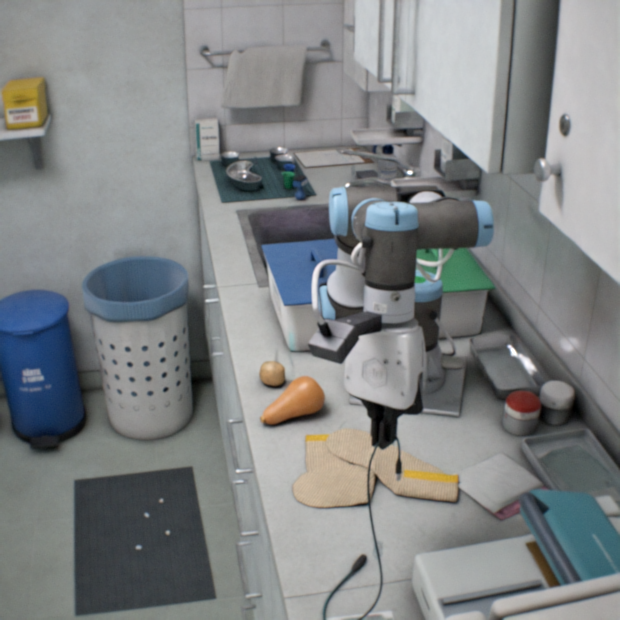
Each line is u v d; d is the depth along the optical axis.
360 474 1.315
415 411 1.047
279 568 1.150
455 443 1.405
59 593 2.218
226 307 1.830
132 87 2.624
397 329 1.017
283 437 1.422
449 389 1.533
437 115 1.155
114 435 2.880
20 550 2.361
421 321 1.461
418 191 1.260
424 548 1.184
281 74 2.613
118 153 2.722
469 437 1.419
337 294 1.413
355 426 1.450
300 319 1.623
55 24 2.473
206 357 3.167
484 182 1.847
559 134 0.921
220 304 1.870
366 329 0.980
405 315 1.014
